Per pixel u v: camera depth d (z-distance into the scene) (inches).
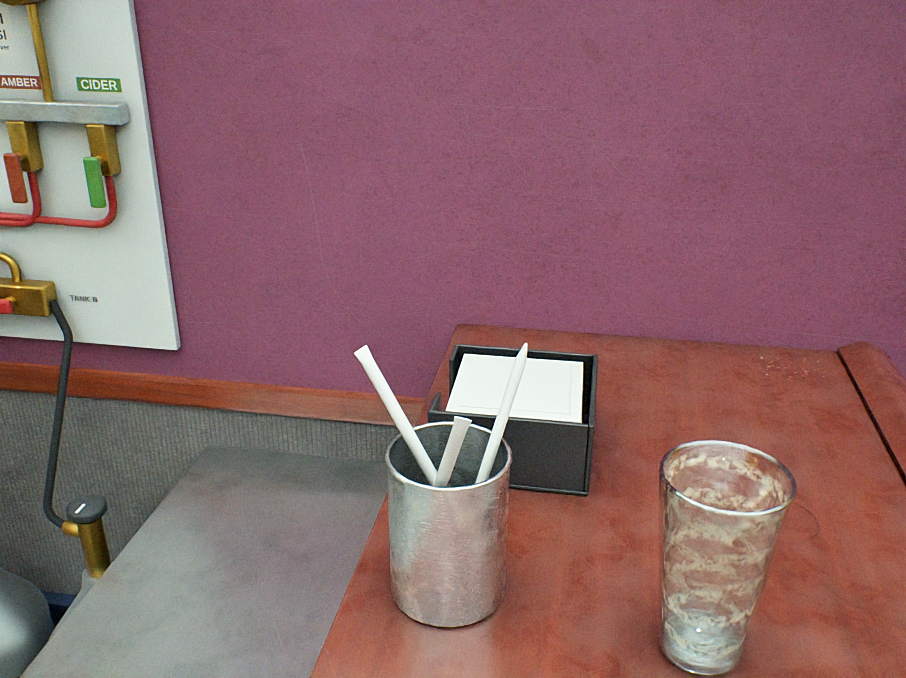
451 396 32.82
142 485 54.38
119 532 56.32
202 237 46.63
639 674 24.17
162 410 51.75
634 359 42.09
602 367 41.30
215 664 36.41
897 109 38.30
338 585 40.86
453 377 35.67
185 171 45.24
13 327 50.36
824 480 32.82
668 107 39.89
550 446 31.17
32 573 59.20
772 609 26.52
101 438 53.40
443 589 25.08
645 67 39.36
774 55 38.25
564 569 28.15
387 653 24.83
